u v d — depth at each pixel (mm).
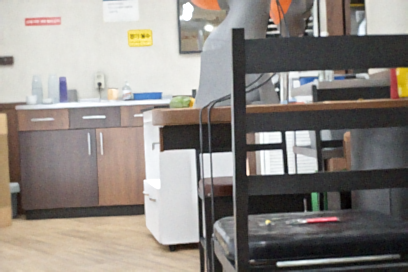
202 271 2894
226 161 3562
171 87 5463
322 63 1105
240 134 1121
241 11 1712
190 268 3090
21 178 4982
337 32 4949
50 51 5421
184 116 1622
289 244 1238
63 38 5424
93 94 5438
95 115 5001
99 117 4959
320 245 1243
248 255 1154
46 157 4989
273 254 1233
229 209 2486
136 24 5447
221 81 1667
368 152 1952
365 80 3064
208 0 1763
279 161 5154
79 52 5430
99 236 4136
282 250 1235
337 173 1141
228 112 1627
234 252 1259
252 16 1715
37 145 4985
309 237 1252
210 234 2463
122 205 5075
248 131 1123
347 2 4942
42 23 5415
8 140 5415
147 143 4124
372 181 1149
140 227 4436
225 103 1665
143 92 5454
